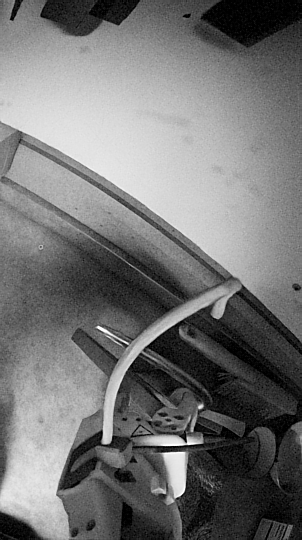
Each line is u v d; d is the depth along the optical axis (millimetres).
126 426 163
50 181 264
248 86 105
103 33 68
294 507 608
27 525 284
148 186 213
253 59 83
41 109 134
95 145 176
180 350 452
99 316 378
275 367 523
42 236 329
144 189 217
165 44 80
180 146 167
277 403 488
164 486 138
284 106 112
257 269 270
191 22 61
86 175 264
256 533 519
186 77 107
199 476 451
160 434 159
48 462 317
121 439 120
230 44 75
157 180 204
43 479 310
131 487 121
